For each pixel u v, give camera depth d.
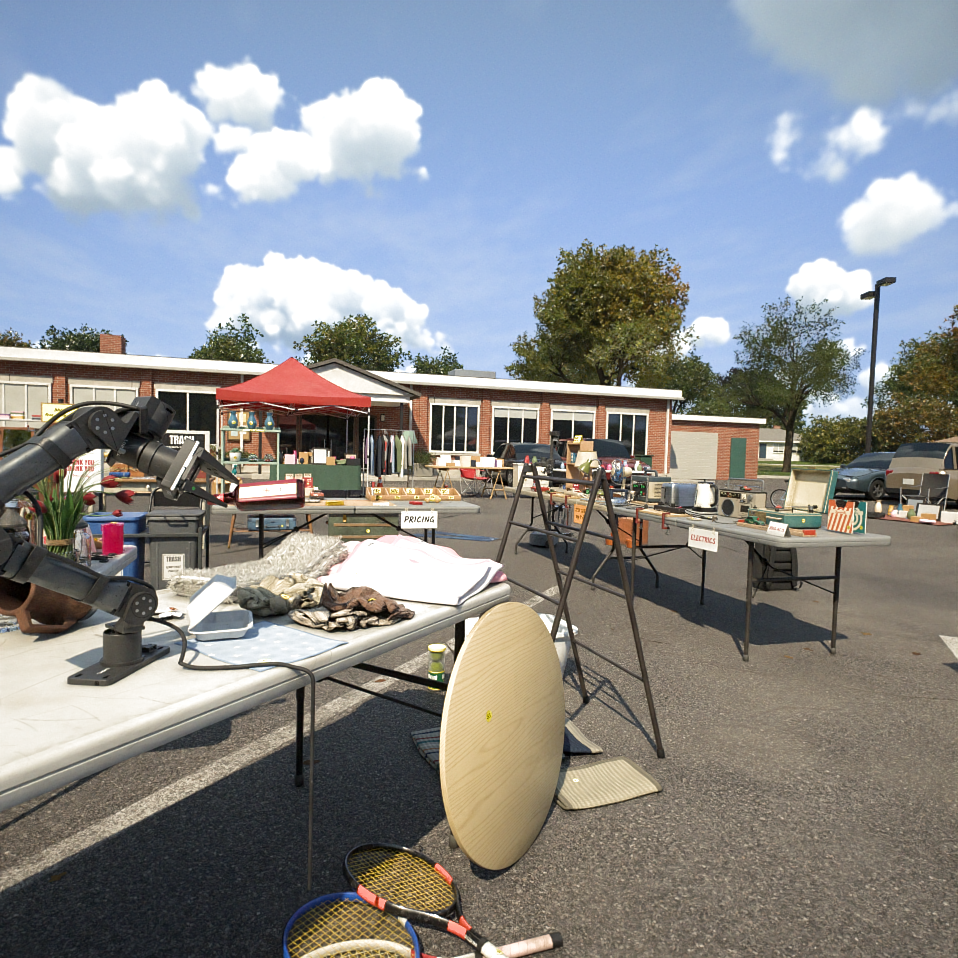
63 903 1.590
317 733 2.556
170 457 1.141
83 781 2.154
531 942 1.467
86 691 1.037
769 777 2.310
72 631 1.357
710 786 2.234
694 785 2.237
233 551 6.803
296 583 1.627
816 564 7.043
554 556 2.836
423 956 1.425
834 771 2.370
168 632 1.368
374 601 1.474
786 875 1.772
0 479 0.966
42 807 1.998
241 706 1.083
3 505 0.970
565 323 38.952
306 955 1.418
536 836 1.895
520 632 1.930
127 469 6.898
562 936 1.524
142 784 2.144
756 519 3.756
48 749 0.841
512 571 6.114
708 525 3.846
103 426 1.071
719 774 2.320
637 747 2.513
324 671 1.253
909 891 1.724
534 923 1.563
